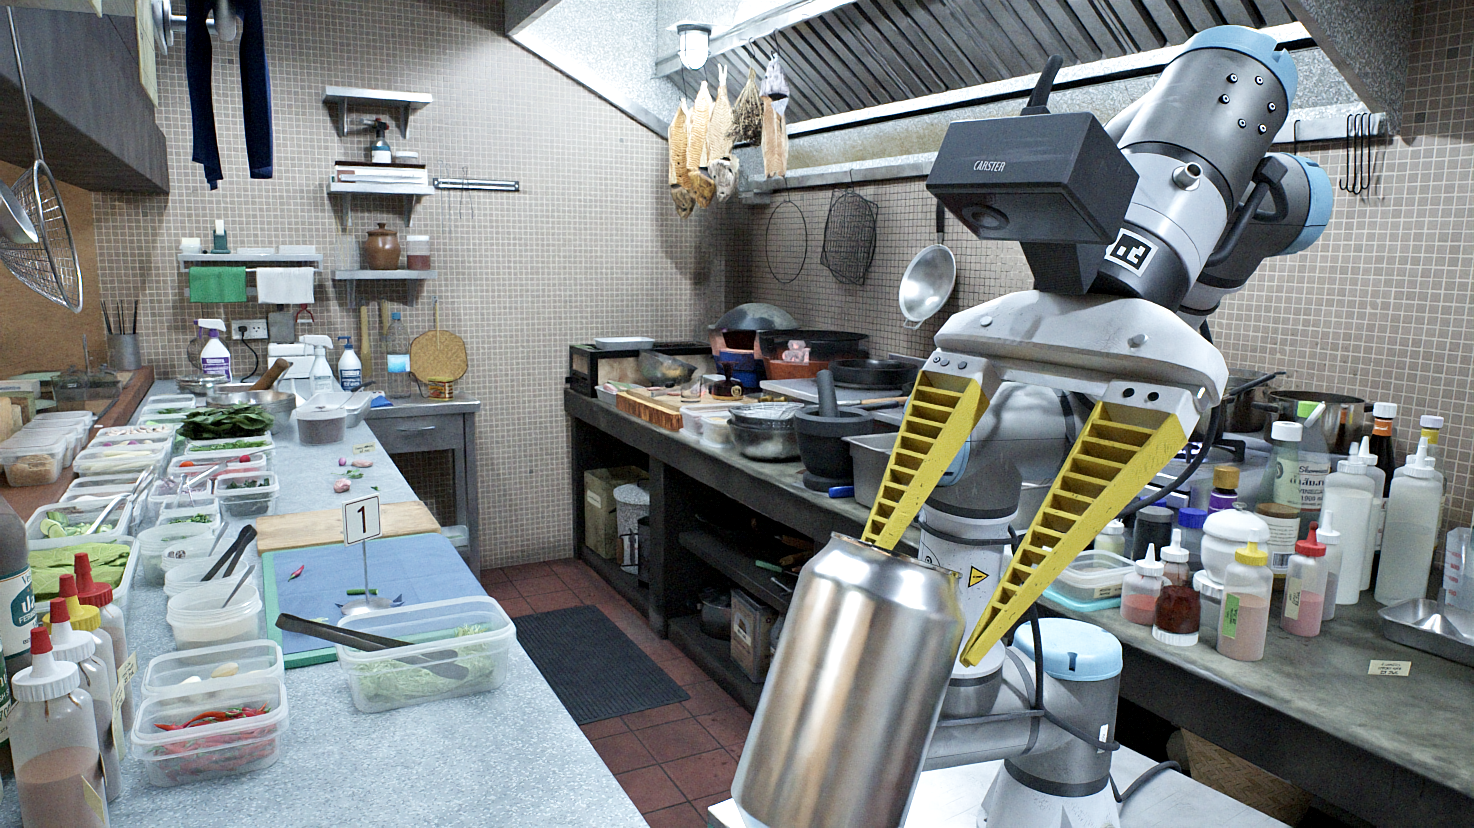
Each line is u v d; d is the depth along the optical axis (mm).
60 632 792
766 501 2561
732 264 4331
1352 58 1771
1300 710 1281
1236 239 427
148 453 1833
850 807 323
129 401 2650
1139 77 2336
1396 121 1874
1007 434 663
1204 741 1518
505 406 4026
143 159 2441
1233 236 427
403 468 3867
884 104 3225
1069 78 2503
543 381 4086
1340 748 1210
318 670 1096
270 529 1586
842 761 324
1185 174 405
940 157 382
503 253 3913
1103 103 2478
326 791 852
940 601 336
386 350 3728
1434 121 1827
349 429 2536
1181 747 1816
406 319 3775
